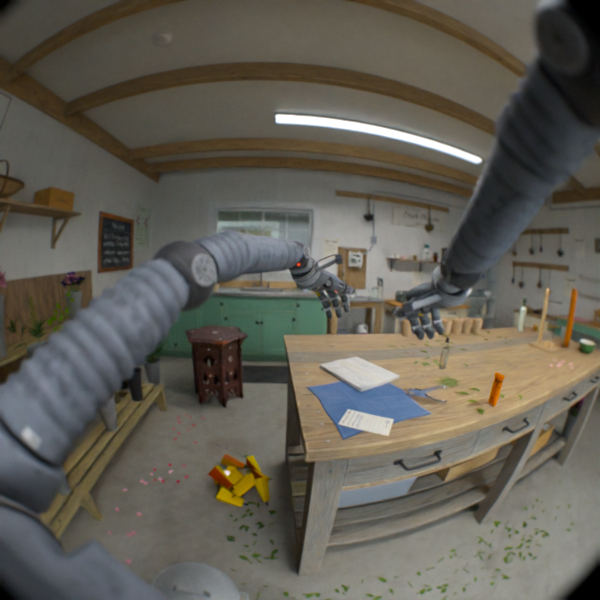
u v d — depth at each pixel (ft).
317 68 4.312
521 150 0.434
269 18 2.795
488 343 4.270
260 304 10.881
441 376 3.033
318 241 12.589
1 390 0.412
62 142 4.392
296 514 3.197
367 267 12.973
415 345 4.386
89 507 2.508
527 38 1.284
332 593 1.960
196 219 12.064
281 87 5.324
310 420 2.237
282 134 8.297
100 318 0.768
